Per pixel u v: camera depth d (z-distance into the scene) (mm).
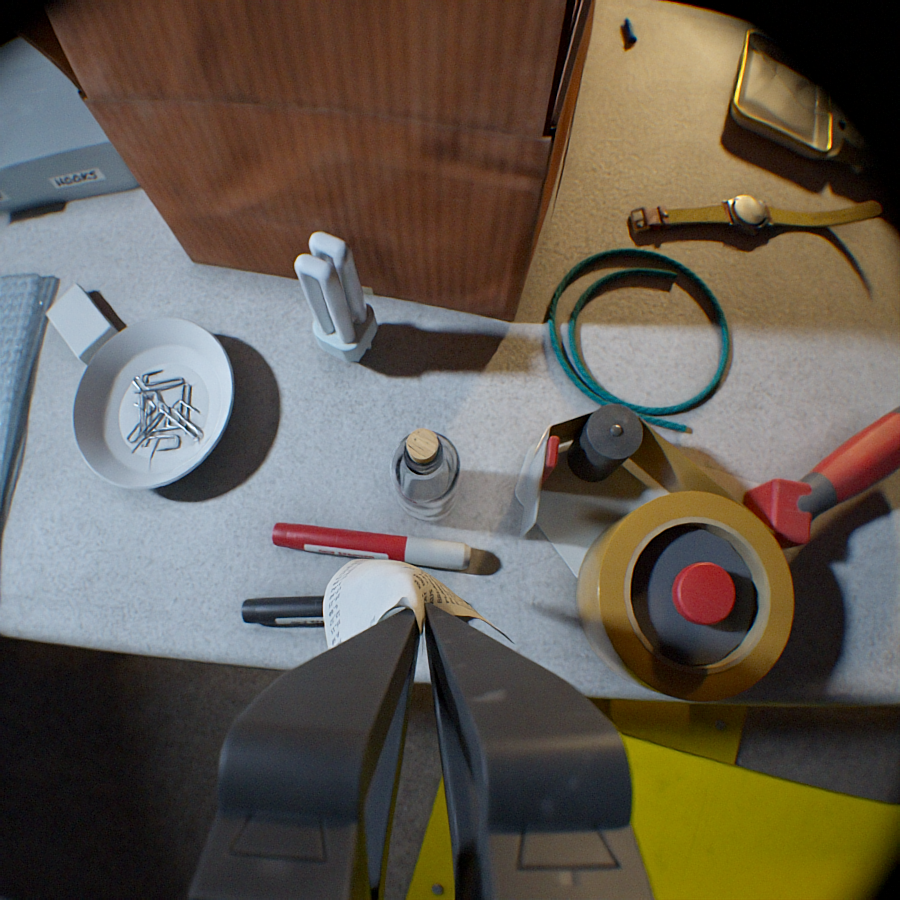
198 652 349
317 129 244
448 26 184
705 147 375
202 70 226
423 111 222
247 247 357
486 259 303
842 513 319
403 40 194
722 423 338
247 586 353
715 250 359
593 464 307
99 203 426
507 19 175
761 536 274
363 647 105
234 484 366
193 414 373
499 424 354
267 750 69
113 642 357
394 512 351
